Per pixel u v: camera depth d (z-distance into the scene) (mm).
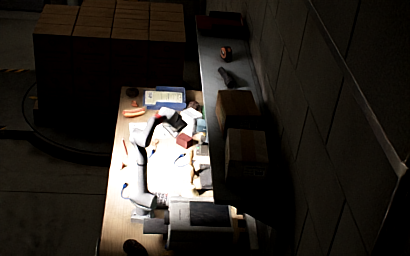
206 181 2730
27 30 6050
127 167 2782
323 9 1670
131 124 3098
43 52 4148
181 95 3347
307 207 1737
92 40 4117
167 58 4239
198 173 2796
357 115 1355
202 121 2856
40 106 4411
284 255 1988
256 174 1927
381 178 1199
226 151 2019
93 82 4318
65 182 4042
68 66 4227
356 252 1319
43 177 4065
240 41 2951
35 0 6365
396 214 1087
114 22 4348
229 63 2728
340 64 1484
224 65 2706
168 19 4495
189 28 6448
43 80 4282
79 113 4668
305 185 1769
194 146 2984
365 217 1276
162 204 2557
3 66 5353
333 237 1491
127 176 2724
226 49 2710
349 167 1392
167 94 3341
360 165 1321
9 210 3753
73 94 4369
